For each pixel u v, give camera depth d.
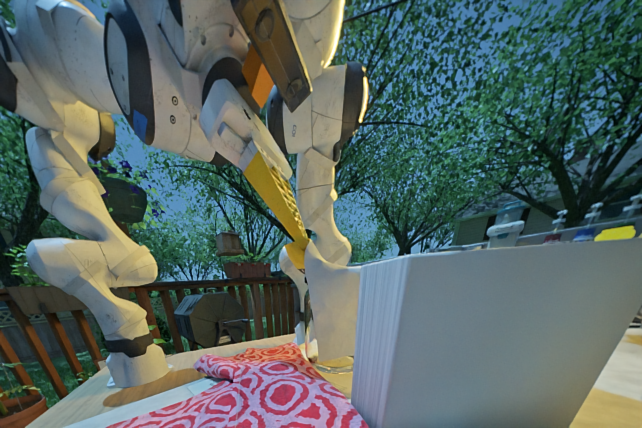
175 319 1.789
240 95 0.196
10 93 0.351
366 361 0.117
